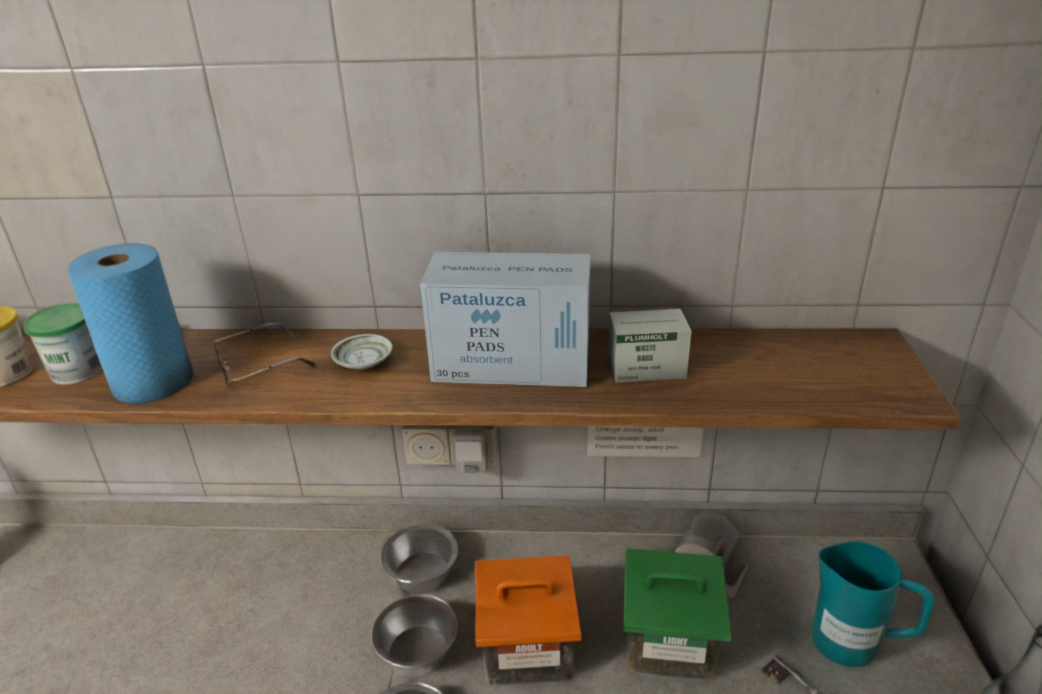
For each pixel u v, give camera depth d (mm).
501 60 1102
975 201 1169
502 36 1086
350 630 1356
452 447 1431
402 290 1301
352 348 1263
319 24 1091
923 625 1214
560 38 1083
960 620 1412
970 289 1243
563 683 1254
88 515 1589
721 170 1166
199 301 1335
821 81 1093
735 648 1299
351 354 1251
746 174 1167
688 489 1490
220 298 1329
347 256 1274
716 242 1226
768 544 1496
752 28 1062
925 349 1304
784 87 1100
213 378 1219
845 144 1136
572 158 1169
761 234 1215
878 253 1221
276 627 1367
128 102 1163
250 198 1232
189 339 1327
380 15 1080
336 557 1504
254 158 1197
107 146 1200
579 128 1145
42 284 1335
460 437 1372
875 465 1436
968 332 1283
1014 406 1241
